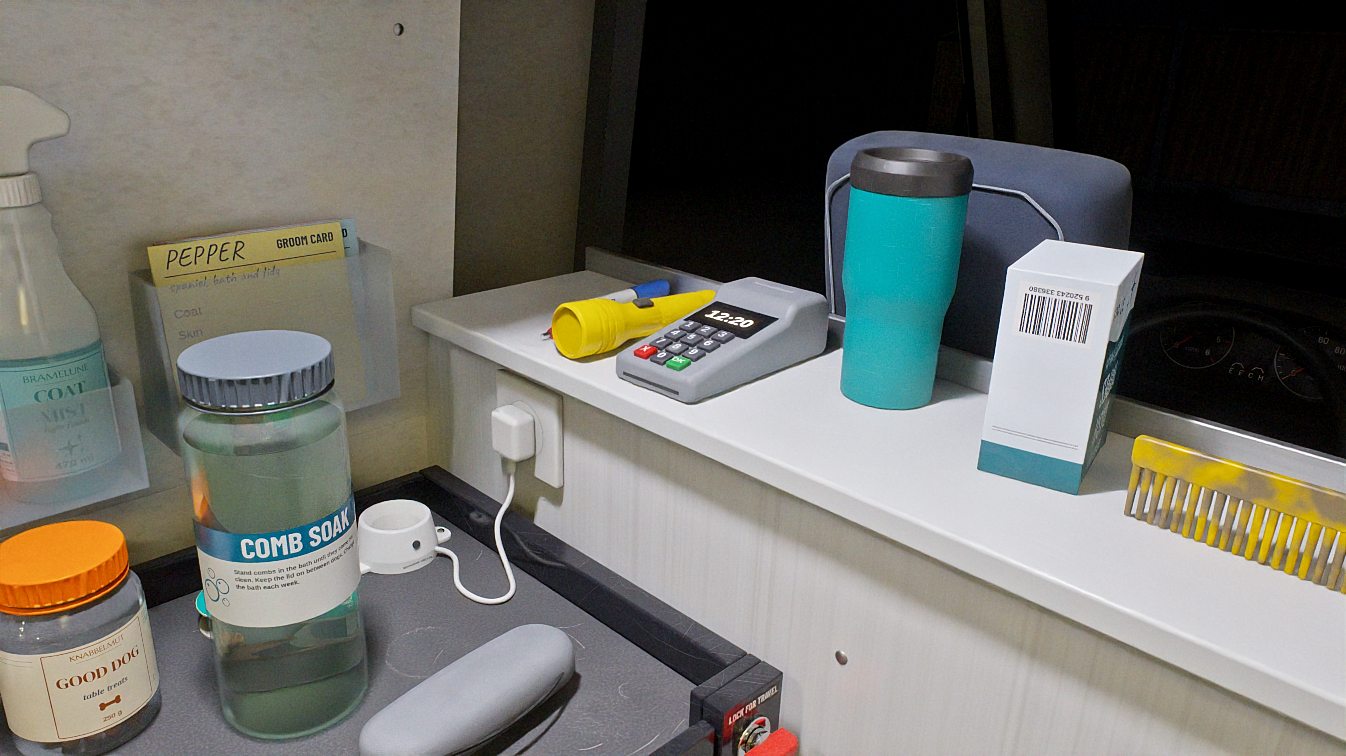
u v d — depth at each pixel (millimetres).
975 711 573
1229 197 11361
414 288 898
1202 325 1669
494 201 993
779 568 662
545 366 768
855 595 619
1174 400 1524
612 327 770
